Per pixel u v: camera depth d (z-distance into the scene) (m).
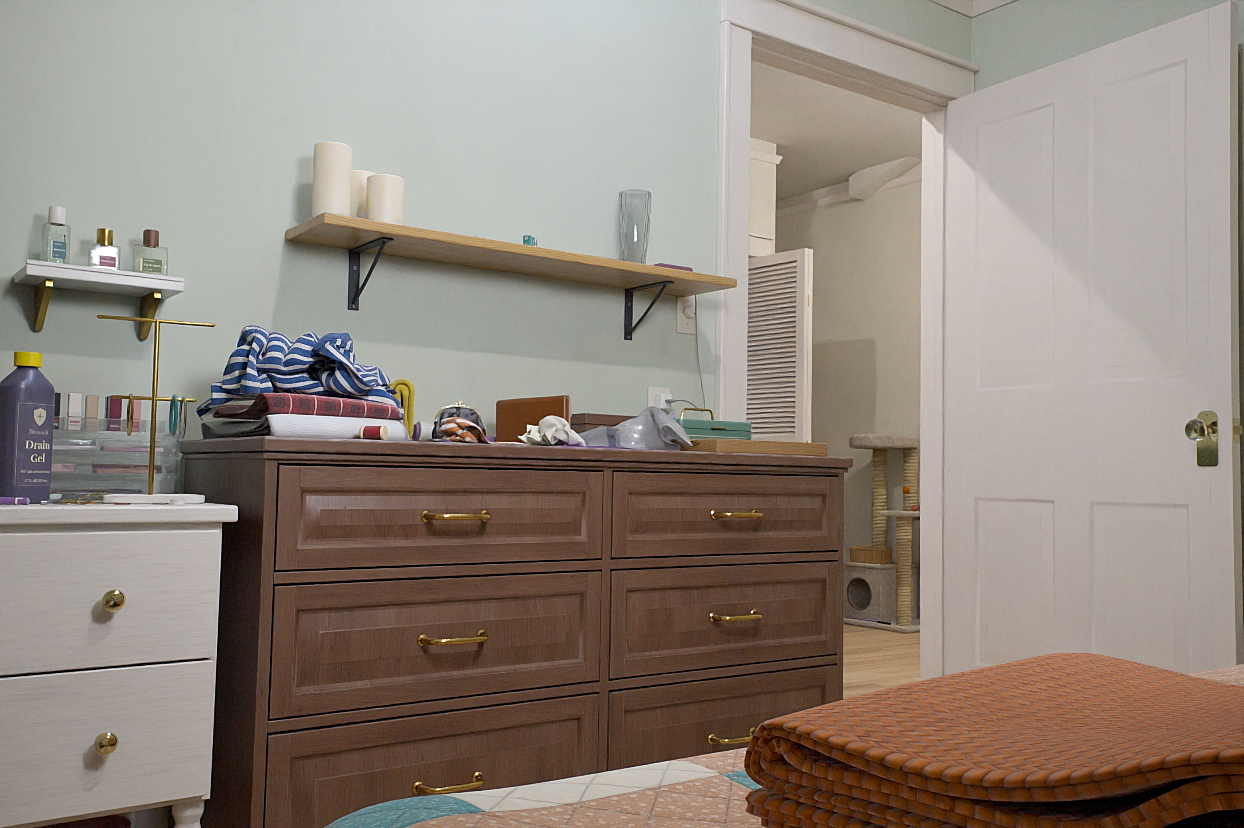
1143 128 3.029
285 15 2.321
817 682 2.488
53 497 1.764
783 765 0.641
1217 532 2.809
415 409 2.462
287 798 1.779
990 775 0.546
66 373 2.055
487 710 1.995
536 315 2.657
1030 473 3.275
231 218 2.240
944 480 3.593
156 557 1.680
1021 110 3.363
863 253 6.948
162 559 1.685
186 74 2.199
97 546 1.633
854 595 6.527
